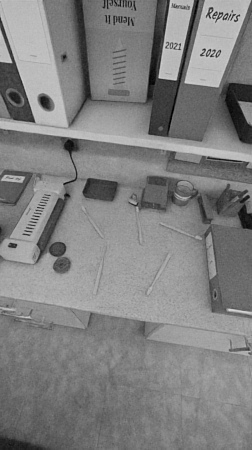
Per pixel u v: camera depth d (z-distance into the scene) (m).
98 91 0.511
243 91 0.563
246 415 1.141
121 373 1.219
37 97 0.395
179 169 0.853
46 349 1.267
